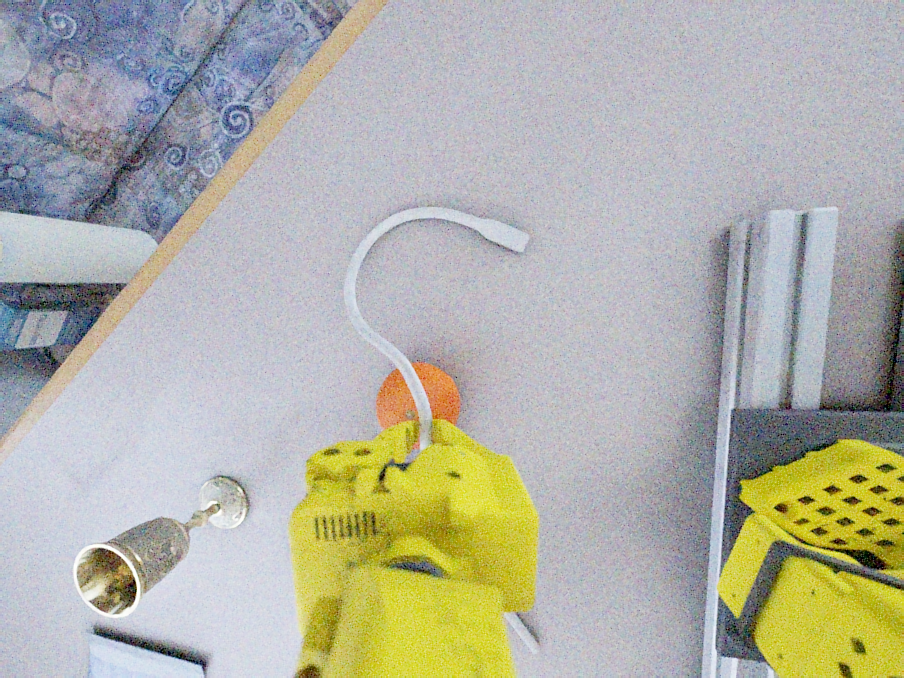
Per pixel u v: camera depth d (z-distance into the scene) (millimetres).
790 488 155
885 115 177
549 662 241
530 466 227
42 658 322
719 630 185
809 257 163
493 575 92
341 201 228
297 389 248
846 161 182
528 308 216
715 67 186
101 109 456
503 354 222
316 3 470
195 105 512
